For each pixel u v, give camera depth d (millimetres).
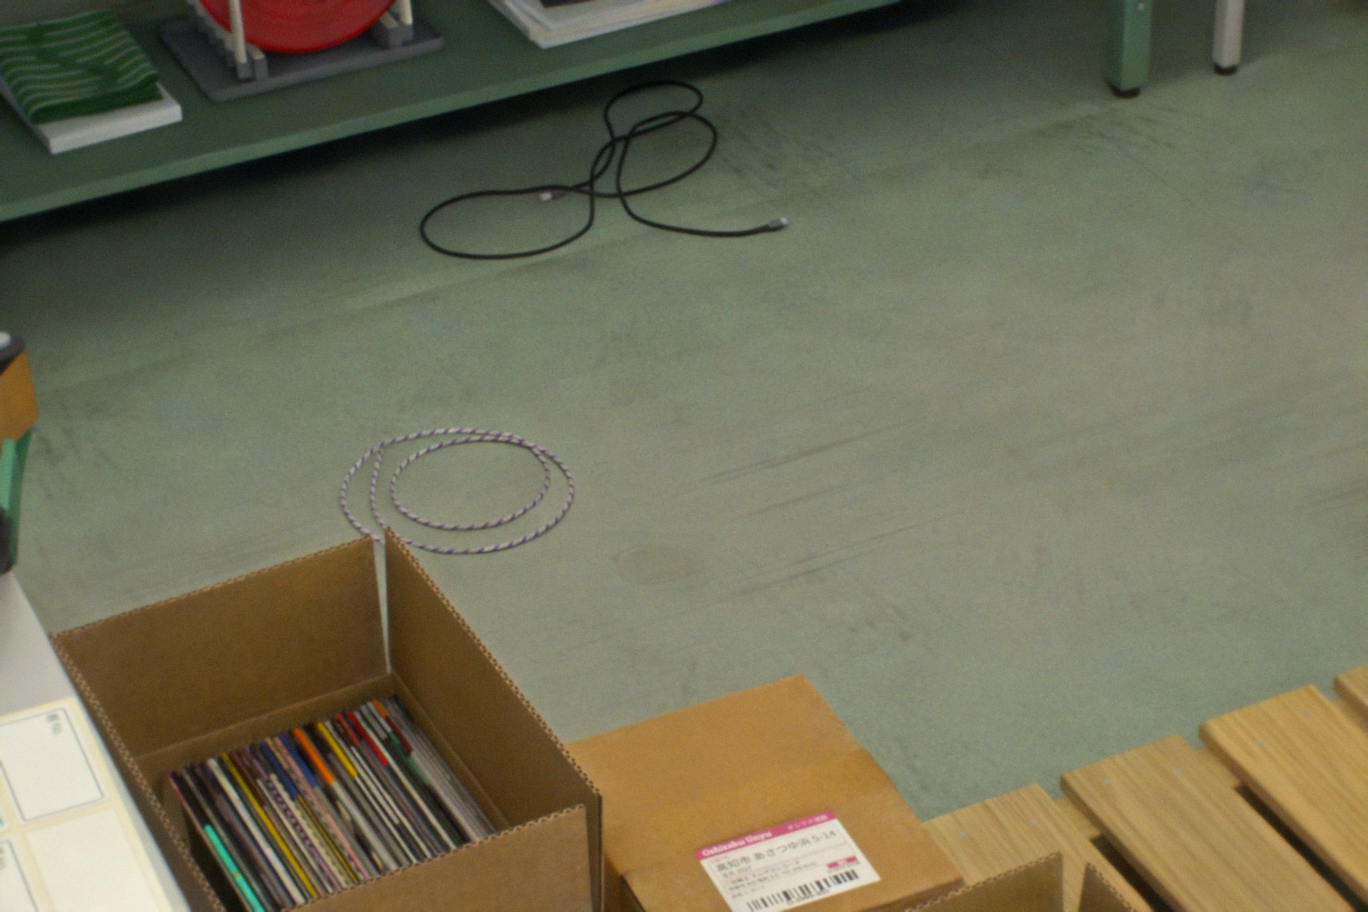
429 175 3843
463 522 3209
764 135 3903
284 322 3558
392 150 3902
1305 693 2757
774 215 3730
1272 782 2656
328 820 2154
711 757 2355
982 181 3784
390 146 3911
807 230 3697
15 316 3589
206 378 3461
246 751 2221
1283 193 3735
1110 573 3098
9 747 1557
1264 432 3302
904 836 2271
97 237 3739
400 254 3680
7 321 3580
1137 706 2919
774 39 4130
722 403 3384
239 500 3256
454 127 3948
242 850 2134
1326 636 3000
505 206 3770
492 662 2072
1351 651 2979
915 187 3777
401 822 2155
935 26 4148
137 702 2177
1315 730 2713
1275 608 3040
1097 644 3001
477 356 3482
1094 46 4082
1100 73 4016
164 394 3436
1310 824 2609
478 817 2150
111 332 3552
